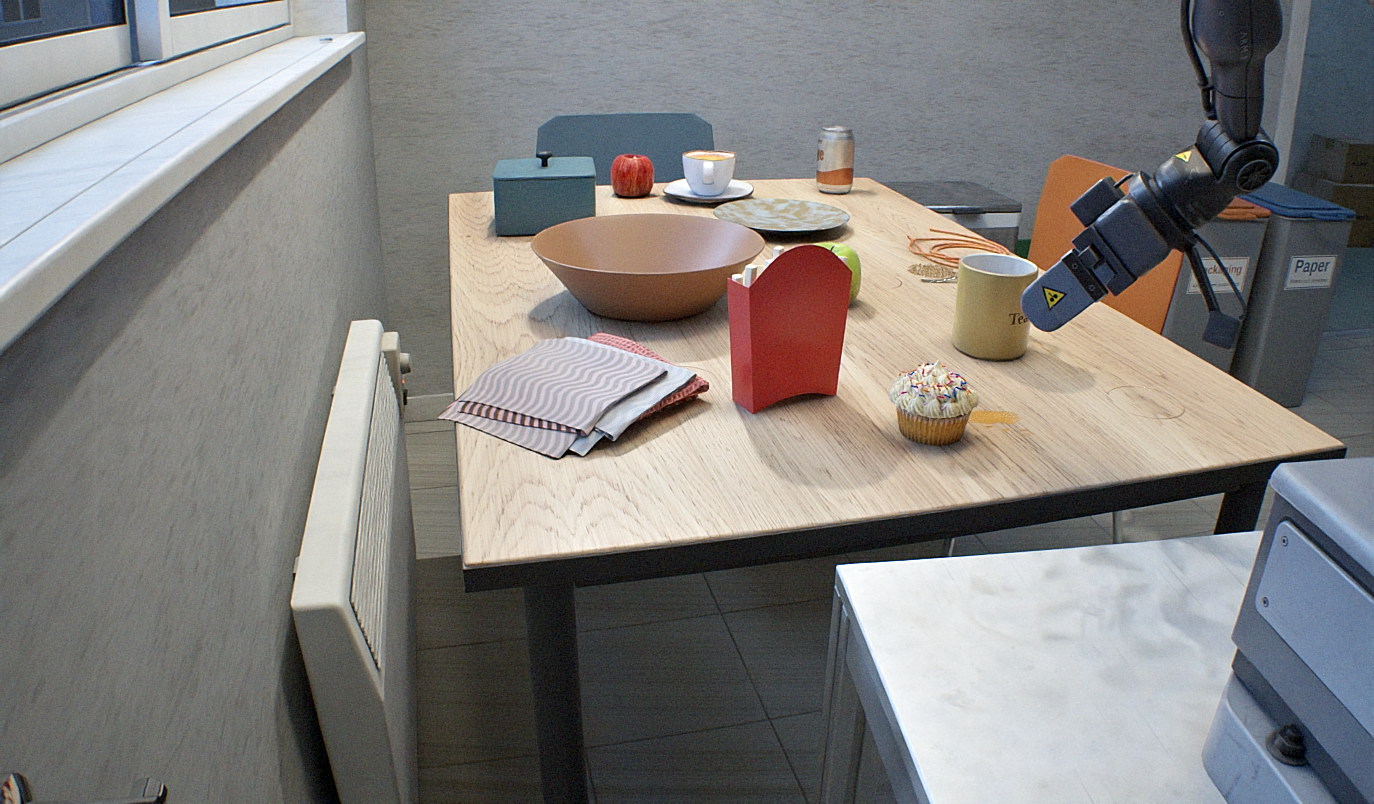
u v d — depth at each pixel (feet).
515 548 2.228
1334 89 15.513
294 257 3.605
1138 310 5.446
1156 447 2.755
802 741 5.015
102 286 1.554
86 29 2.534
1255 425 2.904
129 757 1.437
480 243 4.629
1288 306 8.486
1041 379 3.213
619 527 2.325
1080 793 1.594
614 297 3.492
